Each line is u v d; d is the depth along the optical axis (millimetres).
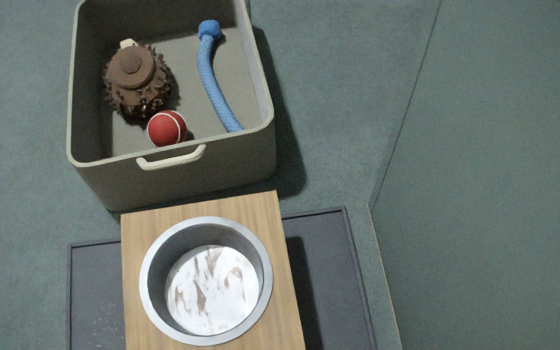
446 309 399
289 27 838
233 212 552
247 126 726
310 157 703
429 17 348
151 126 672
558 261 223
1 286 615
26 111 769
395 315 580
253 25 843
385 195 561
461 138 329
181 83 774
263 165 649
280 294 503
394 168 509
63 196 684
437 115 368
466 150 324
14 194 689
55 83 797
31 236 653
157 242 534
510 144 261
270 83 774
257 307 494
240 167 637
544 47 210
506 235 279
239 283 555
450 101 338
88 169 562
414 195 454
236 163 626
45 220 665
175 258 565
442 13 323
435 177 392
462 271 356
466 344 358
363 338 569
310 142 716
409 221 481
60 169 708
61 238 651
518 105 245
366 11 855
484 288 318
